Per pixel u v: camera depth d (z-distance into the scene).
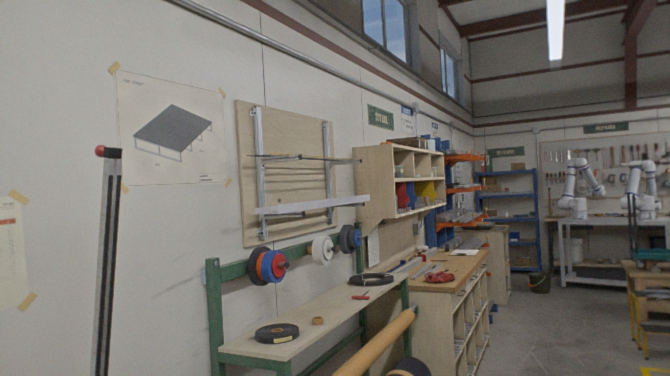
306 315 2.040
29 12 1.201
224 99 1.893
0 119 1.125
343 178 2.913
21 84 1.173
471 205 7.121
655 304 4.538
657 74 6.581
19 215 1.151
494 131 7.596
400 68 4.162
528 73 7.338
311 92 2.583
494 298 5.431
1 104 1.128
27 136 1.179
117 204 1.120
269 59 2.212
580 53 7.008
